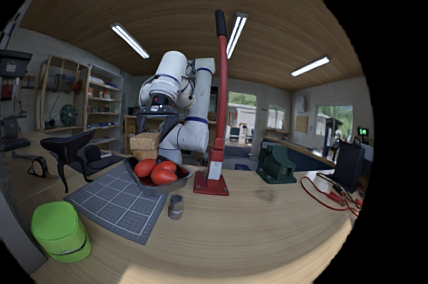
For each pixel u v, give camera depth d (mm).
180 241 151
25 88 702
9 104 487
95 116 2430
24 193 118
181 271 94
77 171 321
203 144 696
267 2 429
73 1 404
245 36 1203
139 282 70
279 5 369
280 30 741
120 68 2965
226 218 201
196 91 789
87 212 171
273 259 75
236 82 3152
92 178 304
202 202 260
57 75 1123
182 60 378
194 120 737
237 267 87
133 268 91
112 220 172
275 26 725
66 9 465
